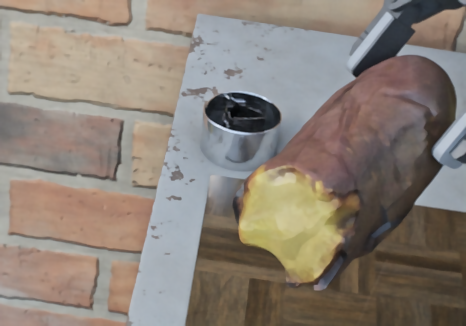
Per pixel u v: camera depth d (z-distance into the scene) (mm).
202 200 698
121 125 974
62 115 974
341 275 656
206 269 647
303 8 898
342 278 654
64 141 989
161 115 965
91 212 1030
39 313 1105
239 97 752
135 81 949
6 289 1091
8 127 986
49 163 1003
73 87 957
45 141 990
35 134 987
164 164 723
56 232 1046
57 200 1025
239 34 865
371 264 667
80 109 969
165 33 921
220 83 807
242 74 820
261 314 622
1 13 923
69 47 936
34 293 1091
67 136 985
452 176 749
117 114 968
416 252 680
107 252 1054
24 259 1068
